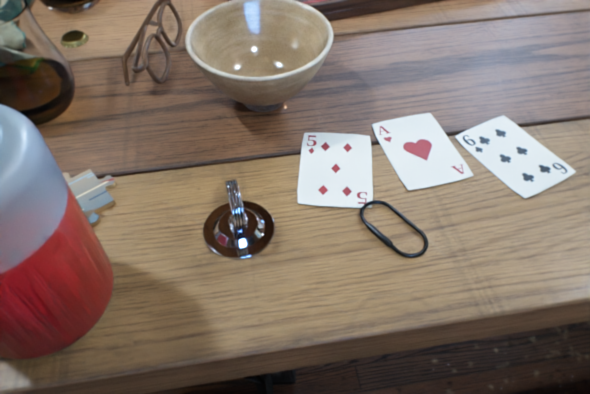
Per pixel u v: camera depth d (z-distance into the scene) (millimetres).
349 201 406
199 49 450
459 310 344
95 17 595
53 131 467
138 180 425
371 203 402
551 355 1099
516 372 1075
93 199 405
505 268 365
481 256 372
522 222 392
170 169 438
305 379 1070
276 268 367
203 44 459
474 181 421
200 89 505
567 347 1110
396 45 552
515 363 1088
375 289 355
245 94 421
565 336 1127
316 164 435
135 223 395
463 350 1108
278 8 481
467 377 1069
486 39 558
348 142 451
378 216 398
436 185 418
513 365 1086
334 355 351
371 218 396
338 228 390
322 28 454
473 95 495
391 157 439
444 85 505
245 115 479
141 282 361
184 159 441
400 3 595
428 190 415
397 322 339
